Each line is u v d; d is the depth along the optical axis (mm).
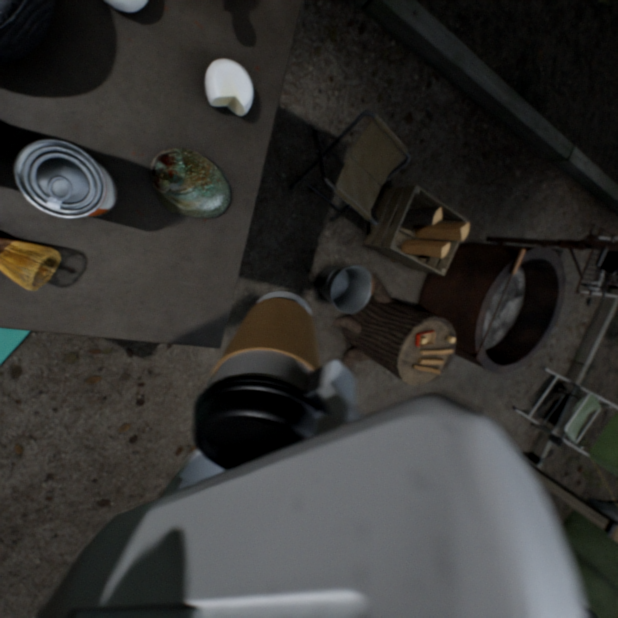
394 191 1639
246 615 69
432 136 1746
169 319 504
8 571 1422
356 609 55
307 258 1626
